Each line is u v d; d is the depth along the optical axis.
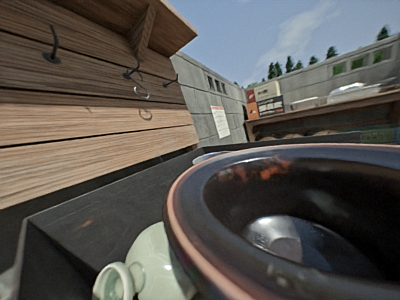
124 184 0.290
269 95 1.288
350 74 1.149
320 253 0.208
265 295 0.052
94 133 0.258
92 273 0.231
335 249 0.203
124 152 0.302
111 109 0.288
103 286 0.165
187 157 0.479
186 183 0.190
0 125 0.174
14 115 0.184
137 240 0.223
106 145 0.273
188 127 0.511
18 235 0.218
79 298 0.148
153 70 0.397
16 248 0.215
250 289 0.054
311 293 0.054
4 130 0.176
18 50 0.192
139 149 0.333
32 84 0.200
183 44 0.412
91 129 0.255
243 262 0.070
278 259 0.073
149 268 0.177
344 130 1.236
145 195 0.328
